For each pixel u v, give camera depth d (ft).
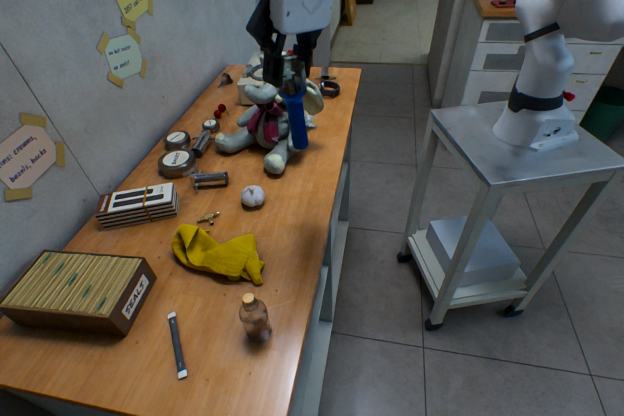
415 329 4.693
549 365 4.275
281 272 2.015
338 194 4.423
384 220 6.178
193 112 3.468
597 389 4.057
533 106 2.922
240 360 1.658
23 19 1.884
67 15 2.138
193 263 1.997
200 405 1.524
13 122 1.885
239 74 4.087
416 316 4.828
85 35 2.279
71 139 2.253
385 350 4.508
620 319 4.652
